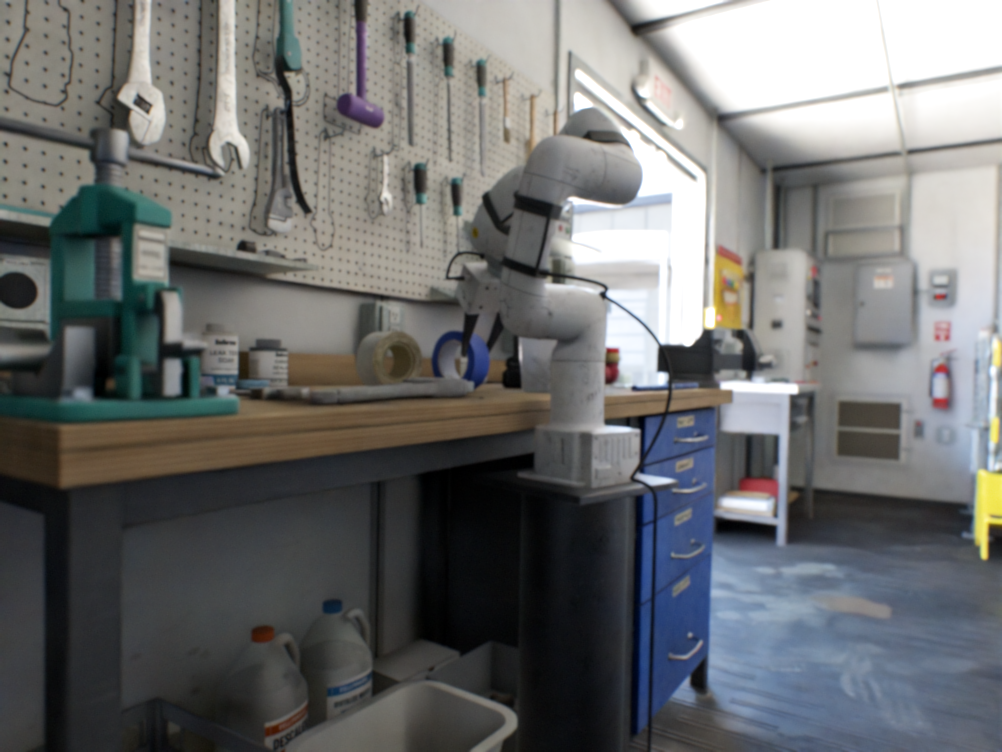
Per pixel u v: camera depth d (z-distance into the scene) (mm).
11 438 531
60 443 488
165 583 1237
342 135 1539
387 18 1646
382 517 1711
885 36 2891
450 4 1891
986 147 4398
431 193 1803
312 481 756
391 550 1746
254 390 879
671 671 1723
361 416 741
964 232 4835
